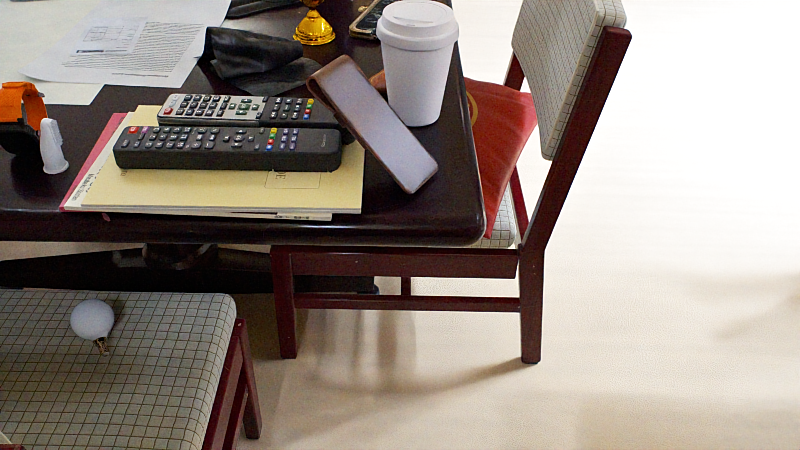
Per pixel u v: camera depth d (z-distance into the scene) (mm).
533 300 1182
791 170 1800
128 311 944
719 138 1918
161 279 1315
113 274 1353
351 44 993
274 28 1033
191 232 681
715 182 1753
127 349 889
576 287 1448
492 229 1016
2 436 430
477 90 1261
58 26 1026
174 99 766
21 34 1003
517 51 1300
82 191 691
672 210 1660
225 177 701
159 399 832
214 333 920
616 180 1754
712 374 1274
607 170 1788
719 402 1225
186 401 833
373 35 996
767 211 1662
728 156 1848
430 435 1165
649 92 2122
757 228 1610
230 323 957
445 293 1429
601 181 1749
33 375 853
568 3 1043
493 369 1276
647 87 2147
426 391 1235
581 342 1330
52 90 873
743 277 1479
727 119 2001
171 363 875
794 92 2135
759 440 1166
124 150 694
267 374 1260
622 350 1316
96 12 1068
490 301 1194
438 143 790
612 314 1389
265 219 681
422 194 713
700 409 1213
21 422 801
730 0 2725
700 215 1646
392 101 805
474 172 751
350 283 1379
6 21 1038
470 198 709
